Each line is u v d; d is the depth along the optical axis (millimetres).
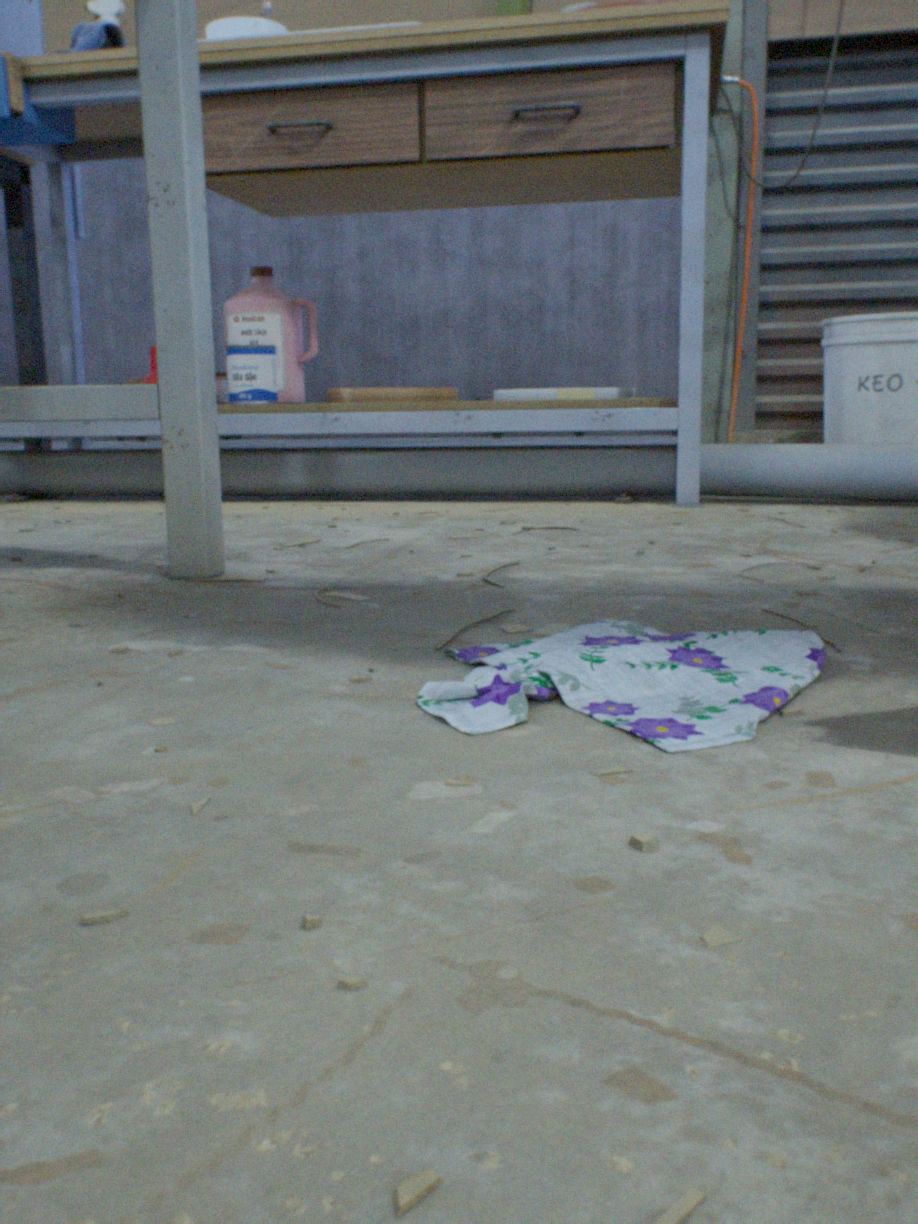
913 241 2545
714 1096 319
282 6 2598
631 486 2179
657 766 607
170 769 615
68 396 1289
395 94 2073
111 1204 280
